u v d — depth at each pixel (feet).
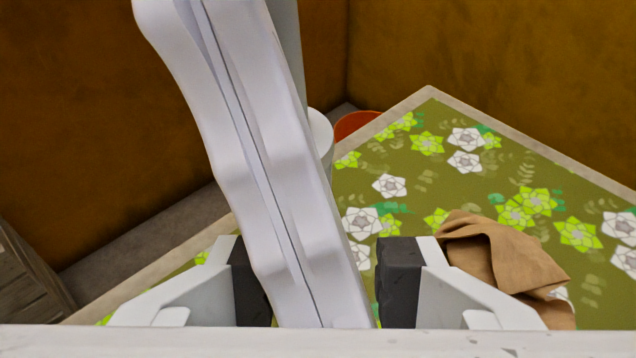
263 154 0.263
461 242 1.483
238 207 0.267
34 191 4.104
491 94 4.782
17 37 3.324
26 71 3.496
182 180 5.363
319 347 0.191
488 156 1.912
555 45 3.987
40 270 3.791
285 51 0.925
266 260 0.269
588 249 1.574
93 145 4.267
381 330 0.206
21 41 3.357
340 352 0.188
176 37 0.221
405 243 0.344
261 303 0.326
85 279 4.750
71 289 4.669
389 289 0.320
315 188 0.266
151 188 5.087
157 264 1.571
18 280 3.089
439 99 2.220
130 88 4.208
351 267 0.285
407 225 1.660
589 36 3.732
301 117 0.305
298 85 1.010
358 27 5.788
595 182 1.813
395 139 1.998
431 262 0.315
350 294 0.283
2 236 3.173
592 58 3.807
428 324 0.315
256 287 0.320
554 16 3.860
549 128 4.473
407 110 2.162
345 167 1.878
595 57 3.784
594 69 3.842
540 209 1.704
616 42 3.601
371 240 1.615
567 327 1.296
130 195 4.928
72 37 3.595
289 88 0.265
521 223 1.658
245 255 0.325
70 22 3.523
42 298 3.327
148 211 5.254
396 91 5.888
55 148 4.016
